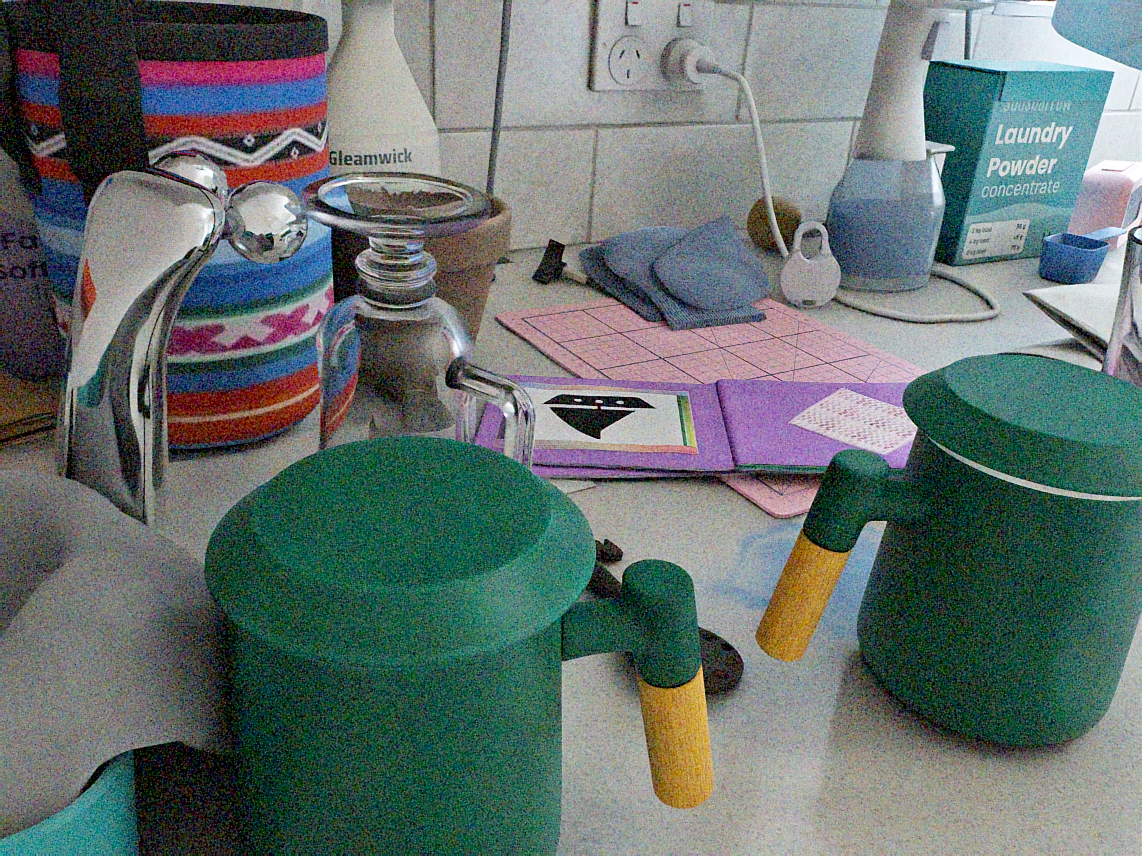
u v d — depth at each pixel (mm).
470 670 207
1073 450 281
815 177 969
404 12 706
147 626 227
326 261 481
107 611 227
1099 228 945
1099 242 856
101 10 367
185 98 389
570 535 229
